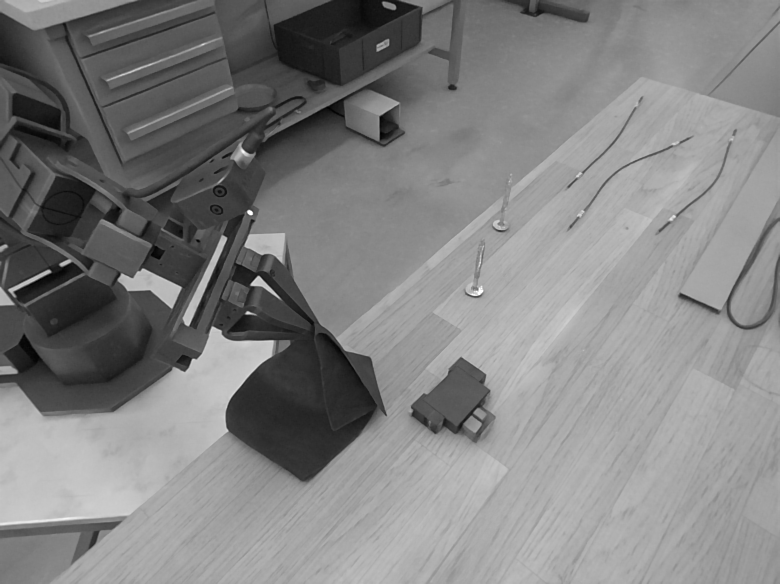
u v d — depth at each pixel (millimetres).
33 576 1238
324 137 2505
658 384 548
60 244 372
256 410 512
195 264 384
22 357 702
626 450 499
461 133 2532
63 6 1246
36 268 623
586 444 502
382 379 550
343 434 507
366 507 462
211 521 454
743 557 437
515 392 540
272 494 469
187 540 444
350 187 2243
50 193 350
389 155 2406
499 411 525
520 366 562
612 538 446
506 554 437
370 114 2385
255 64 2563
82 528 618
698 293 623
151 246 362
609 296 629
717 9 3553
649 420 520
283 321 414
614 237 700
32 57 1589
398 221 2095
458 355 571
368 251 1978
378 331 593
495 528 451
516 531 449
